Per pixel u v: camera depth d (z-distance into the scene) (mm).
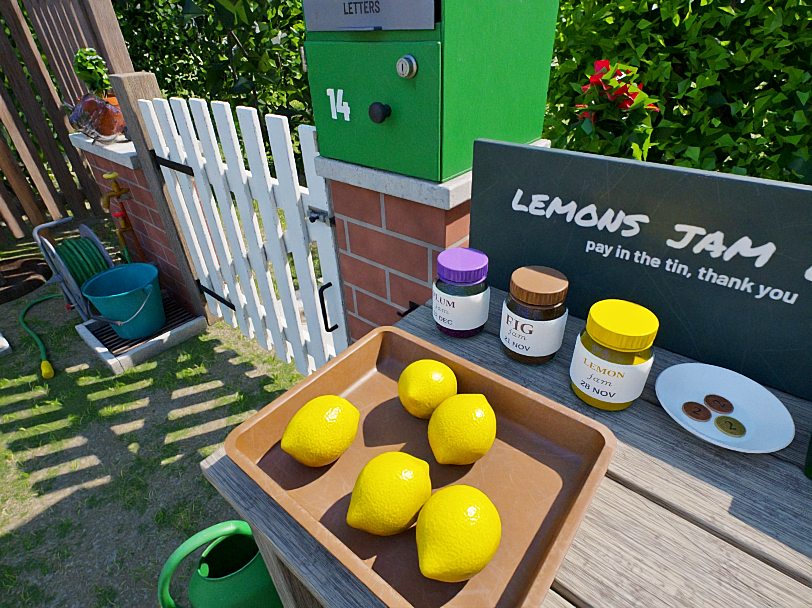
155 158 1534
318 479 369
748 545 316
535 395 391
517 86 784
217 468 385
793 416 412
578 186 479
